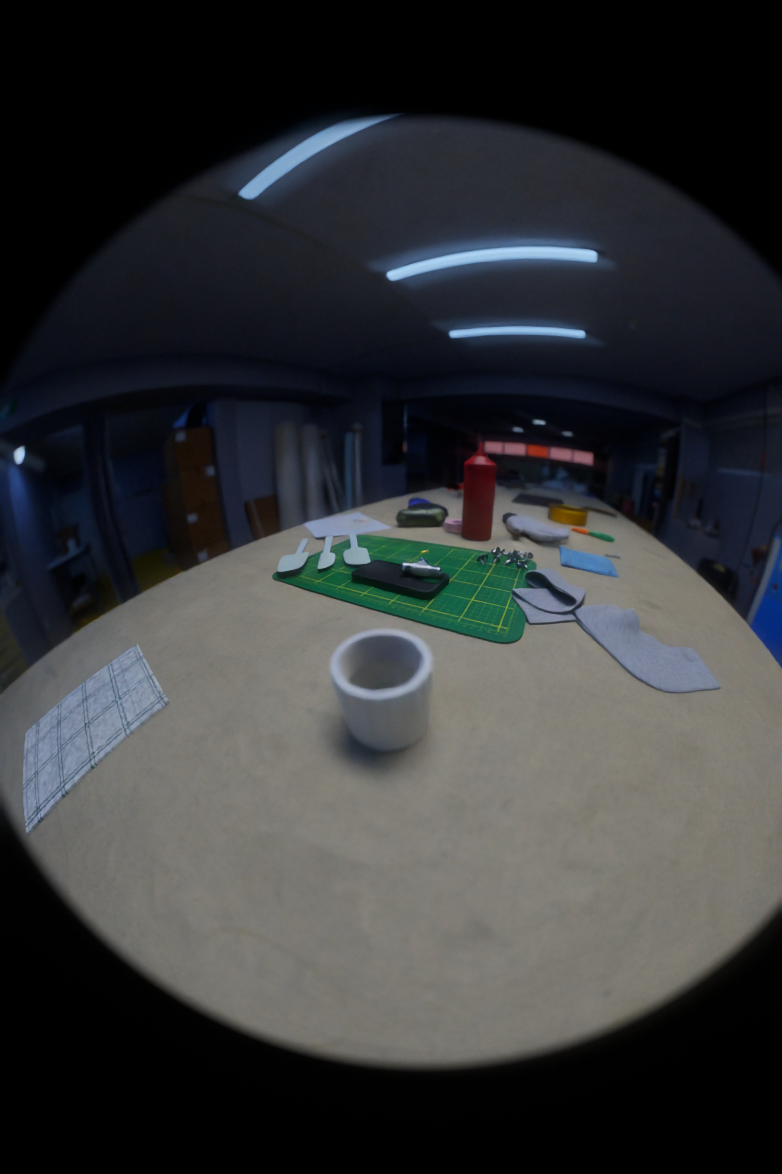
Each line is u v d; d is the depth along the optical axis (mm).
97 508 935
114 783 78
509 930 57
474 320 1411
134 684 176
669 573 494
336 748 172
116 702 145
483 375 2650
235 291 605
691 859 52
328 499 3702
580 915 55
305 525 814
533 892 77
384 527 758
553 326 1278
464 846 110
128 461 2831
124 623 281
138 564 3190
